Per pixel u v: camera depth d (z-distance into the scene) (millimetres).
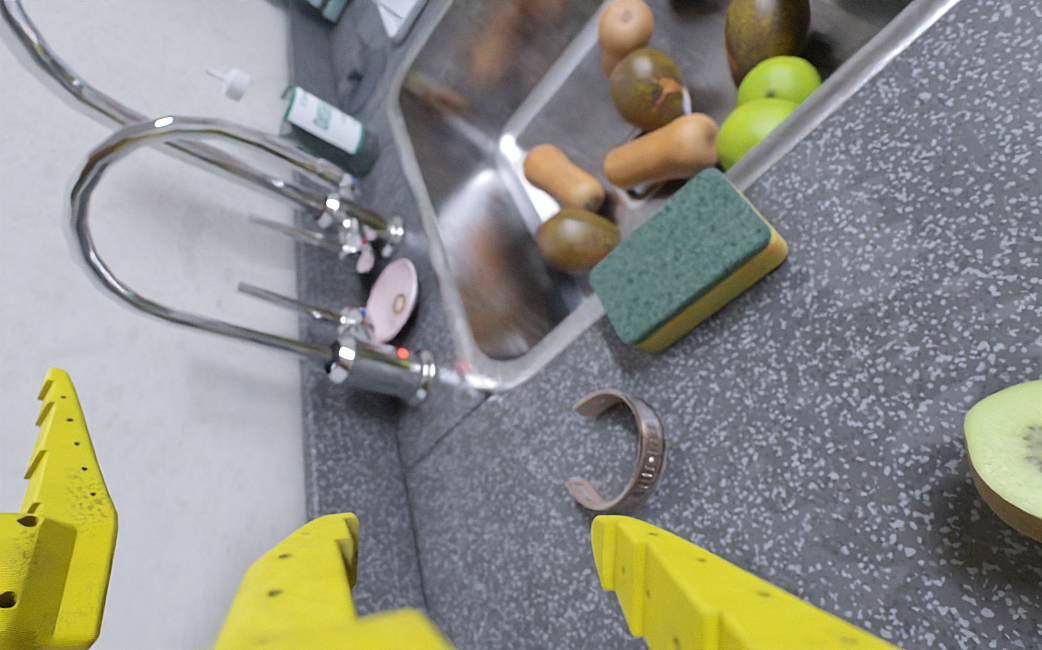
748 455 243
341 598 58
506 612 317
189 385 378
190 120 274
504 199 697
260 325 459
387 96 710
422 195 550
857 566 203
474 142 765
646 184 569
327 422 416
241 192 563
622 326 279
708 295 259
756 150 283
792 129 271
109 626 265
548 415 338
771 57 465
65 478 162
